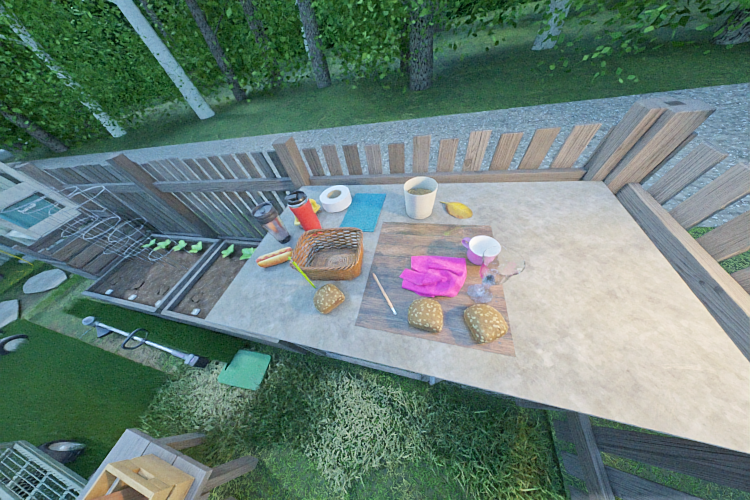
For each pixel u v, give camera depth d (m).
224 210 1.715
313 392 1.378
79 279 2.614
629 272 0.547
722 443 0.344
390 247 0.750
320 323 0.610
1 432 1.495
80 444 1.355
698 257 0.528
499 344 0.493
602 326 0.480
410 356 0.511
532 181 0.887
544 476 0.959
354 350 0.544
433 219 0.805
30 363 1.856
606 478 0.731
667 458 0.575
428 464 1.074
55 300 2.488
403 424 1.193
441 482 1.027
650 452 0.616
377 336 0.557
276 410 1.297
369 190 1.013
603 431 0.768
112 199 2.022
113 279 1.887
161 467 0.843
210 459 1.216
